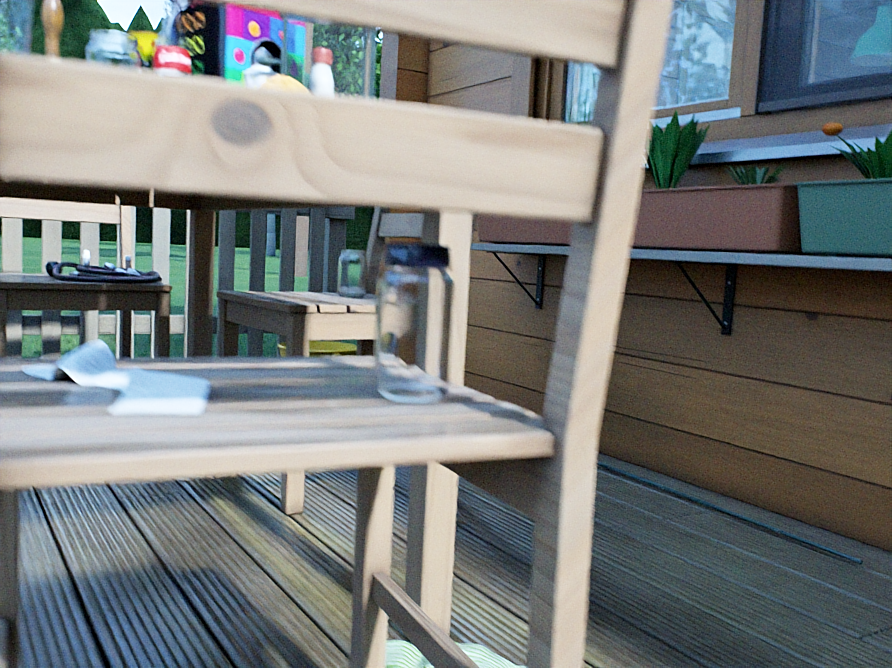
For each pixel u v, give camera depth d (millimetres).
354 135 505
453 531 1249
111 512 1774
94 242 3094
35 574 1438
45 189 1956
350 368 902
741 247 1860
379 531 987
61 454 497
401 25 498
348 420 638
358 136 506
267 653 1203
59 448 511
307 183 501
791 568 1651
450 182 538
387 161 517
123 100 449
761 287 2056
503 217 2609
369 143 510
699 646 1299
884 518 1797
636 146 573
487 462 730
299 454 548
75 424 576
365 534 983
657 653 1265
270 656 1195
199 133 469
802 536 1854
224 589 1414
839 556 1734
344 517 1824
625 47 555
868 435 1825
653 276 2360
